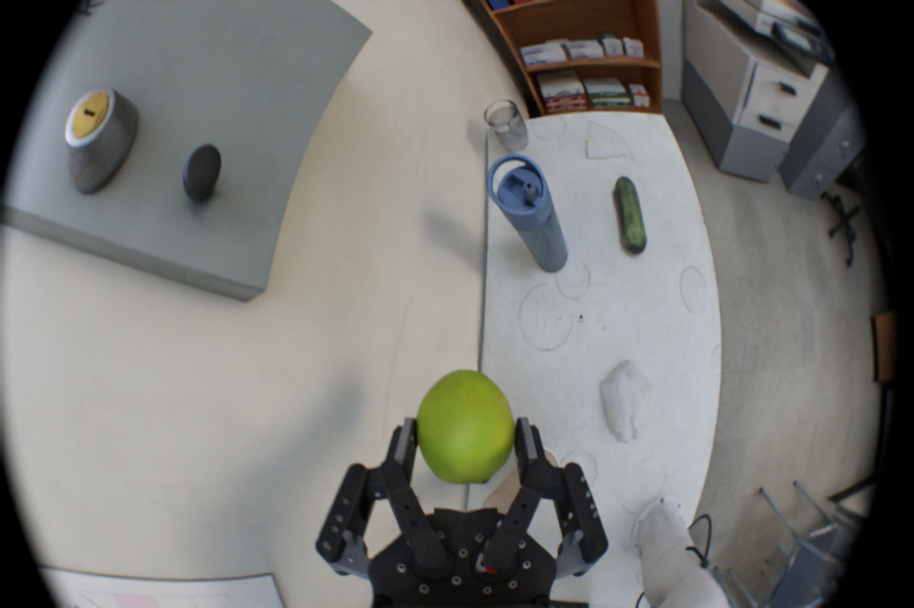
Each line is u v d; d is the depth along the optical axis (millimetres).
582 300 422
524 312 486
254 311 180
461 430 143
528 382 462
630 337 358
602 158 389
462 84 509
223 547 101
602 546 67
